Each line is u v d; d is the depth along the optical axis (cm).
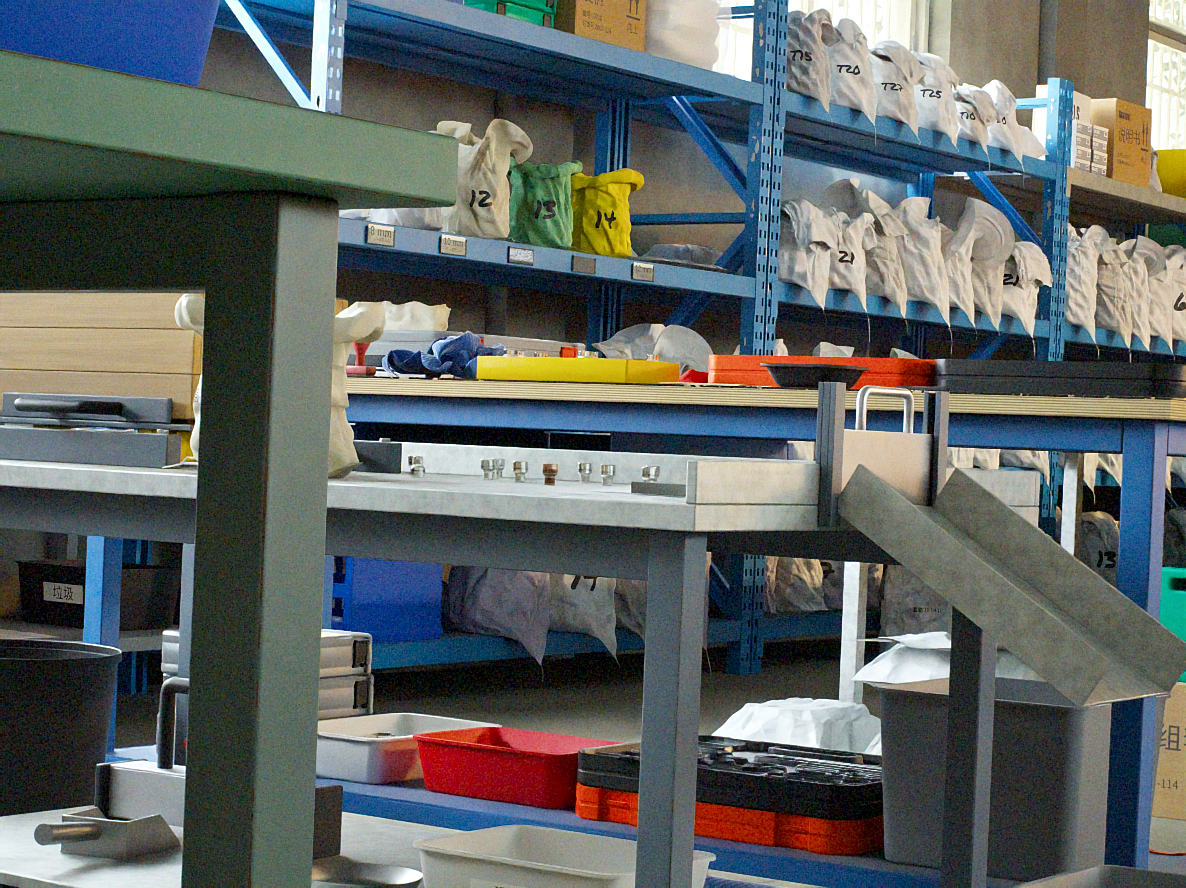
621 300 786.1
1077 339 931.5
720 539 304.4
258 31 602.1
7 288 112.8
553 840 277.0
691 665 234.1
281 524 103.0
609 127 777.5
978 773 283.6
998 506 259.3
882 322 925.0
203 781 103.8
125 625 566.9
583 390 333.8
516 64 711.0
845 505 246.0
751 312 746.0
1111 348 1055.9
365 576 608.0
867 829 323.1
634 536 236.7
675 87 736.6
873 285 805.5
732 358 338.2
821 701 544.6
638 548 236.4
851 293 792.2
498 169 652.5
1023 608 234.9
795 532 298.5
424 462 337.1
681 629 232.5
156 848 304.2
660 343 713.8
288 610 103.6
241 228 103.3
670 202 833.2
